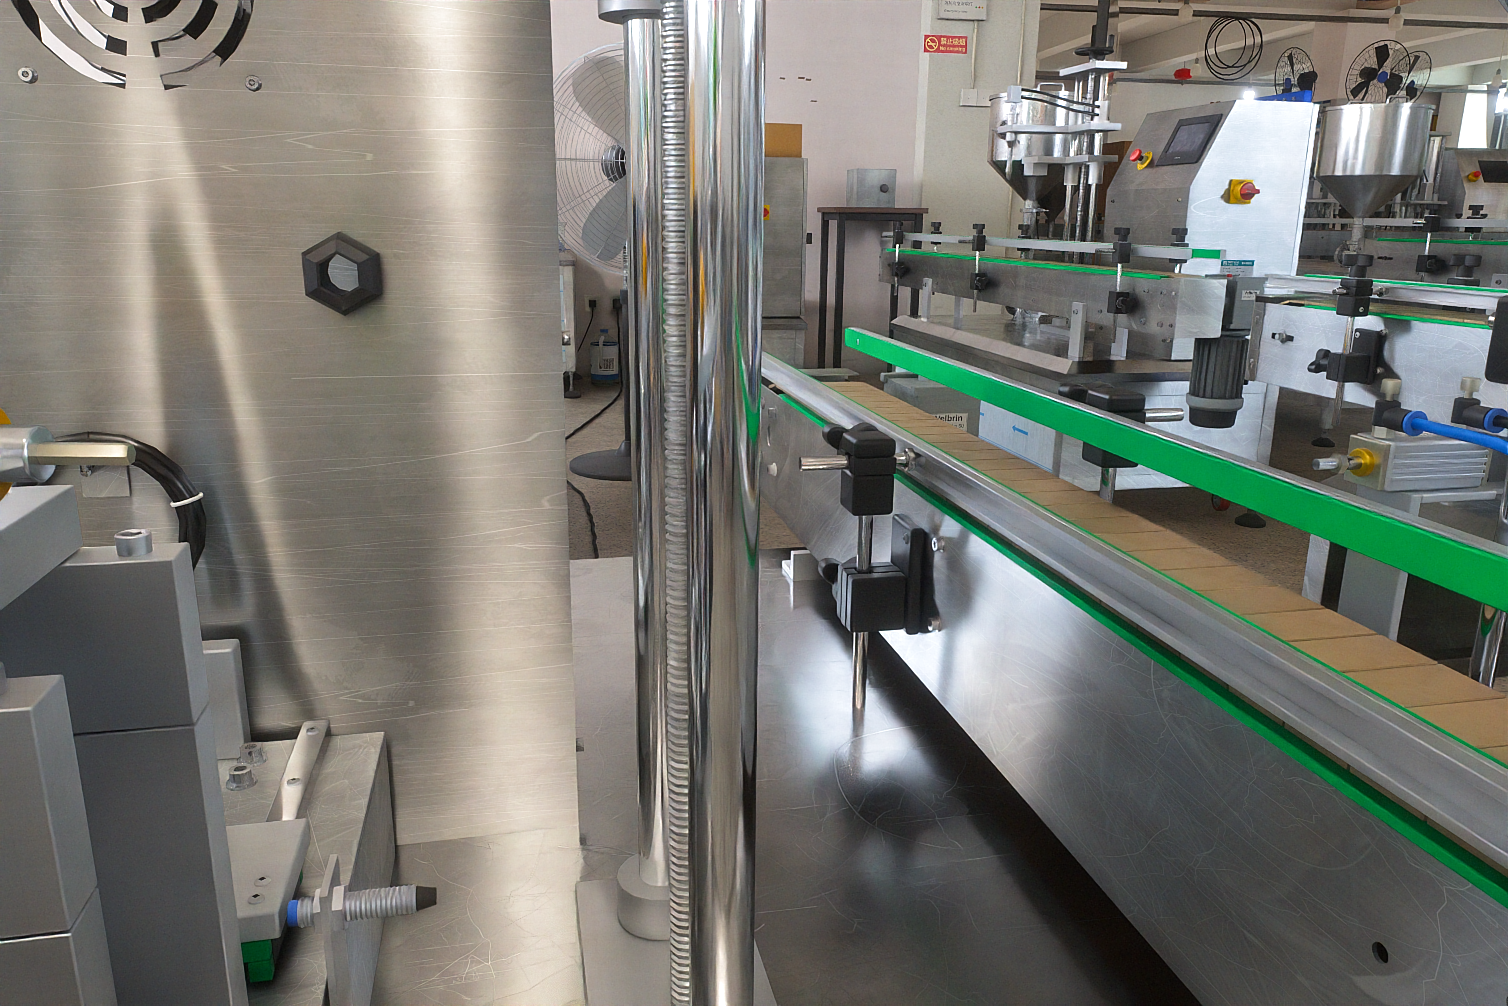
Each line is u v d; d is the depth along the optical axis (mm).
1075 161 3640
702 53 317
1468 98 18080
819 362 6260
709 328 337
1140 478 3213
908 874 668
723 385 341
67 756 243
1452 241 3640
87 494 595
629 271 503
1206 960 509
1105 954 597
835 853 689
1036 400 910
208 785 348
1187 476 706
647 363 507
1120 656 573
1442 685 492
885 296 6329
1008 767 715
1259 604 593
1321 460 578
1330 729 425
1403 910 391
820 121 6023
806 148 6049
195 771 341
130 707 332
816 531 1168
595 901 605
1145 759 553
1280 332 1997
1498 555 488
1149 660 546
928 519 839
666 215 417
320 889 442
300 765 593
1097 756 601
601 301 6098
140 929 350
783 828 716
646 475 521
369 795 587
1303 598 604
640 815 573
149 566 322
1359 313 1758
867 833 711
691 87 322
